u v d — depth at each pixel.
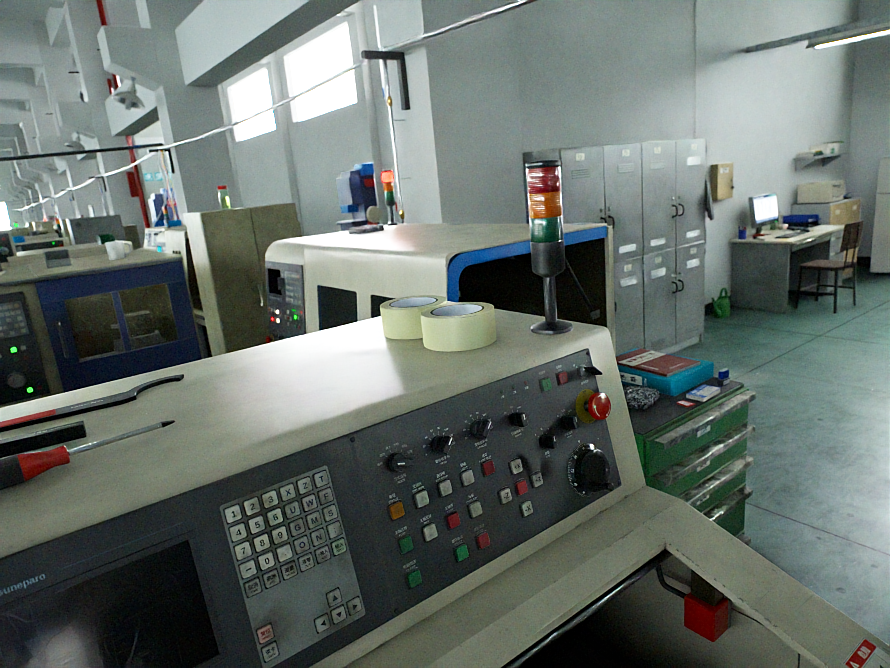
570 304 2.491
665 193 4.856
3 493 0.568
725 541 0.837
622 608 1.043
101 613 0.524
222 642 0.574
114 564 0.532
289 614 0.614
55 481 0.583
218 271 4.106
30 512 0.526
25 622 0.494
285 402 0.742
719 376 2.043
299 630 0.617
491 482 0.773
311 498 0.637
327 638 0.633
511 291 2.762
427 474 0.721
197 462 0.595
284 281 2.832
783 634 0.717
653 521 0.858
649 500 0.909
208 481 0.592
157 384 0.865
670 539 0.831
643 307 4.908
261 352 0.993
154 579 0.549
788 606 0.749
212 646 0.570
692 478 1.907
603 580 0.759
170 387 0.850
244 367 0.915
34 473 0.586
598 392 0.864
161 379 0.872
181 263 2.965
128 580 0.538
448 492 0.730
